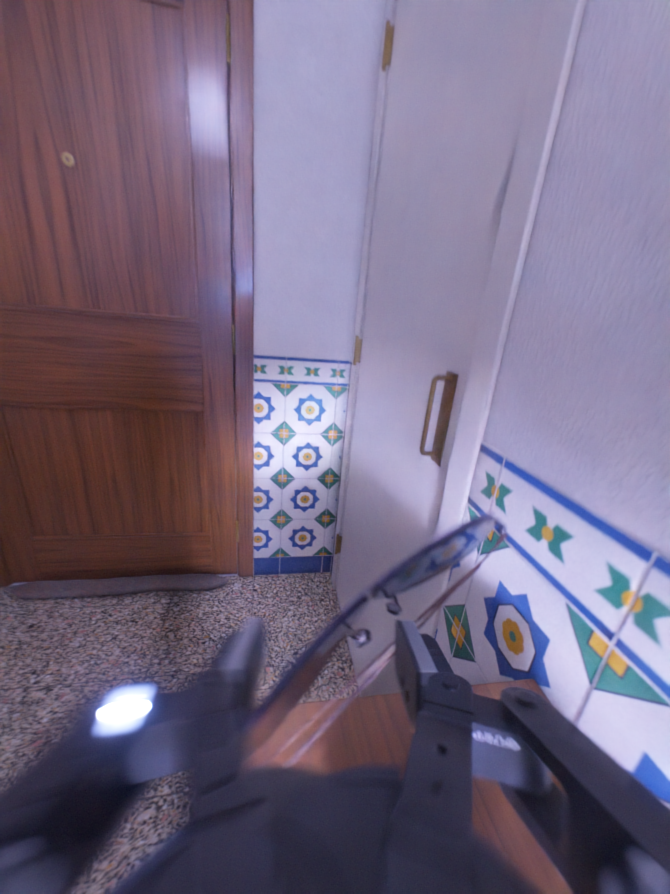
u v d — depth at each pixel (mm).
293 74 1057
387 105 1004
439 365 668
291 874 57
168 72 1022
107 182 1089
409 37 847
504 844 265
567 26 371
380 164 1063
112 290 1191
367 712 346
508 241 459
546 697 375
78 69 992
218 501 1515
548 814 85
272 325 1297
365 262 1161
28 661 1198
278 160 1126
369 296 1155
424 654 119
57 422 1312
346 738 323
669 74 284
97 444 1362
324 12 1020
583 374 358
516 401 454
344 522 1474
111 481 1422
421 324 751
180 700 101
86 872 75
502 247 470
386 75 995
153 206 1128
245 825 56
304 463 1506
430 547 143
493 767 93
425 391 727
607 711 321
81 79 1000
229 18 980
